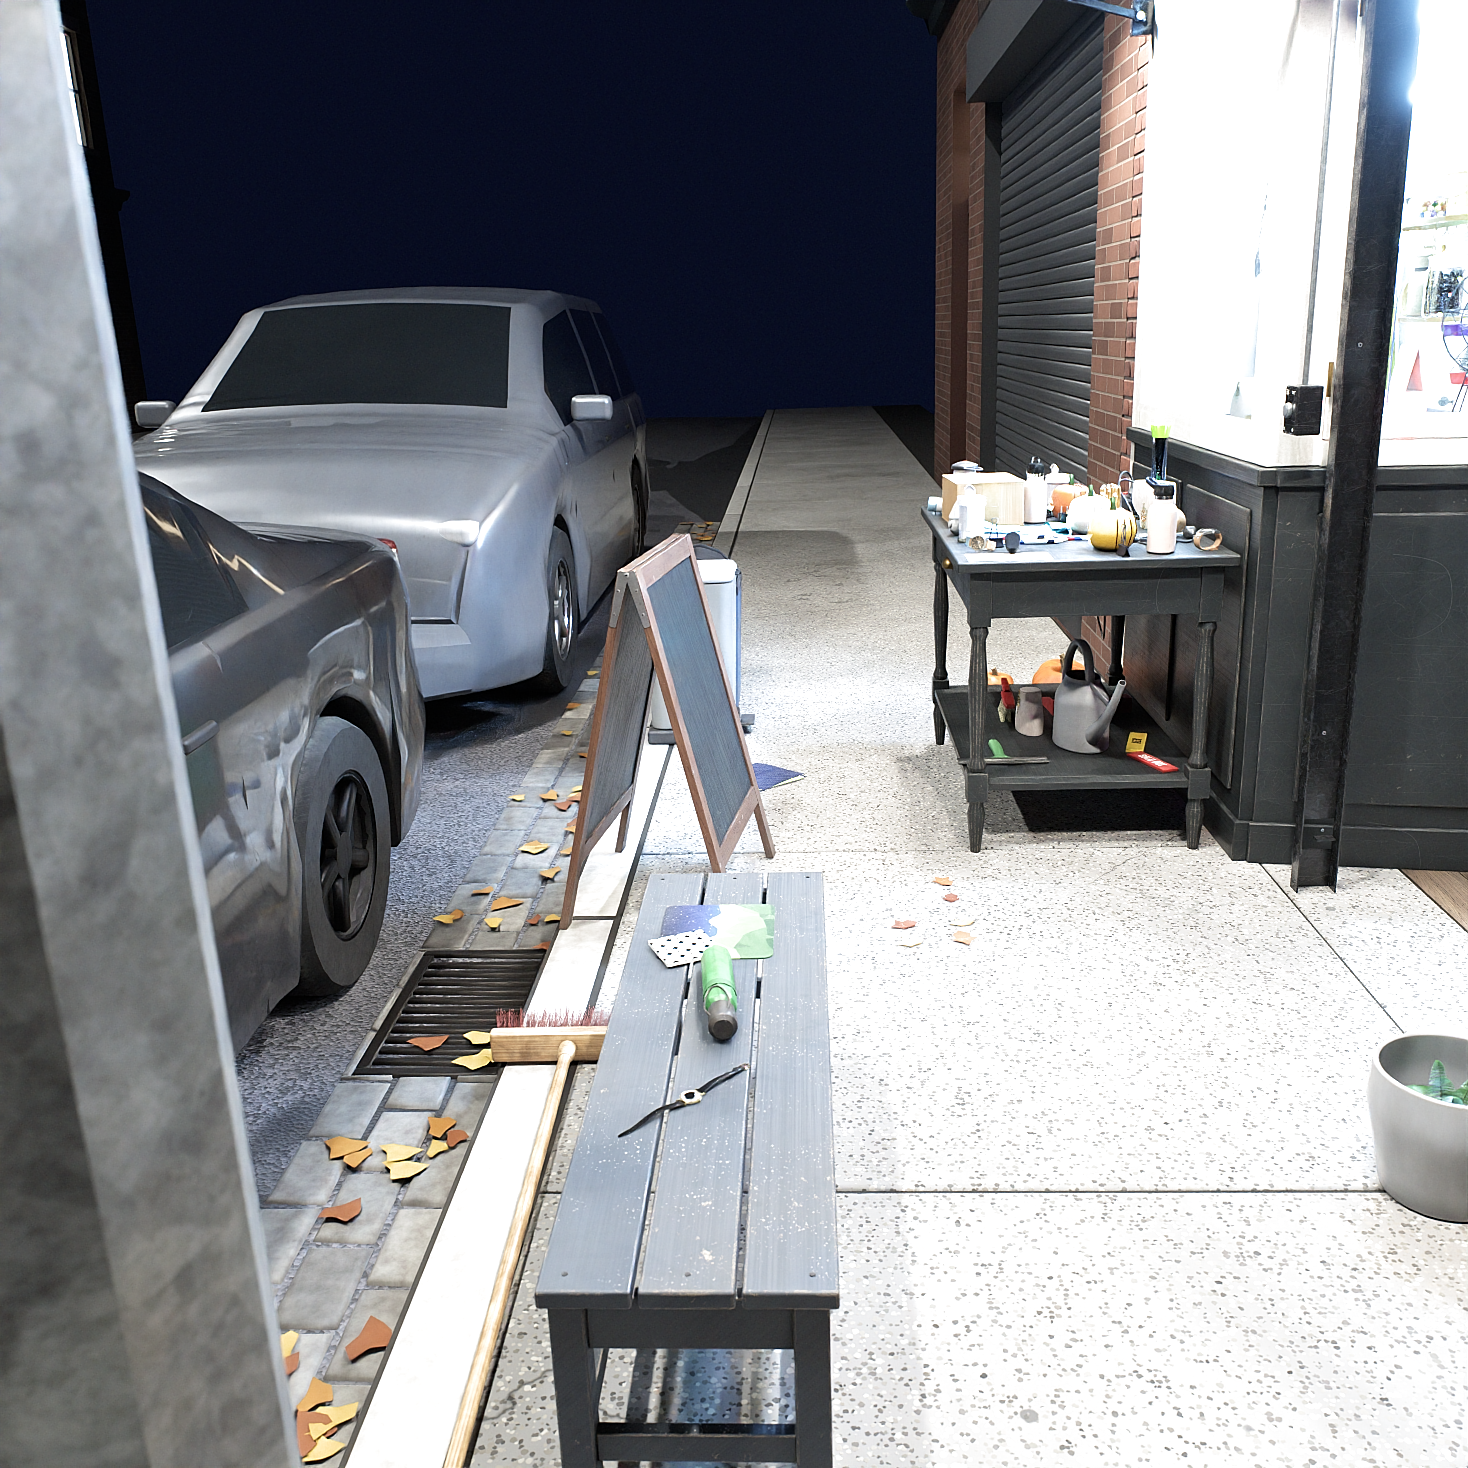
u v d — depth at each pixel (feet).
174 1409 1.909
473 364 20.006
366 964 10.956
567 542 19.450
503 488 16.688
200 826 7.861
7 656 1.575
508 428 18.646
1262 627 11.118
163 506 8.417
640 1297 4.932
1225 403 14.804
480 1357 6.190
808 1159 5.670
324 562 10.493
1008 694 13.858
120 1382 1.832
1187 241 14.349
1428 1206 7.012
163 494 8.495
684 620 10.932
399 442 17.734
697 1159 5.699
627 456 25.835
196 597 8.326
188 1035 1.873
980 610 11.391
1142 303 14.495
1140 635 14.724
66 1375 1.803
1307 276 10.328
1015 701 14.343
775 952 7.550
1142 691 14.688
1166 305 14.390
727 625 15.140
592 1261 5.099
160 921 1.812
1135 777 11.870
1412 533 10.607
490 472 16.827
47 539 1.609
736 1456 5.199
